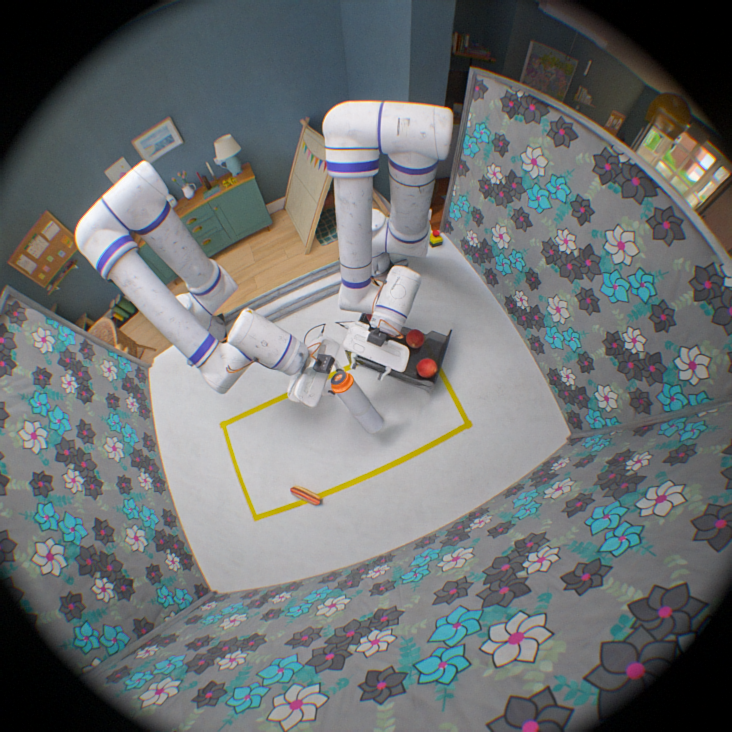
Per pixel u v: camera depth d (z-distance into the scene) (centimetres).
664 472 28.5
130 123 85.7
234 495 94.7
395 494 93.5
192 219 183.0
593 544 29.7
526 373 105.2
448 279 121.6
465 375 106.5
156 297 48.8
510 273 98.1
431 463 96.5
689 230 21.2
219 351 63.8
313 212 204.4
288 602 62.3
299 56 106.4
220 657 30.6
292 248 245.0
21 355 33.7
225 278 93.4
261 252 246.8
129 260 41.7
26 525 19.6
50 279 130.8
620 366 58.7
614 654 8.1
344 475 96.7
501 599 32.0
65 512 35.1
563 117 34.1
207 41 61.3
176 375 113.2
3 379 25.4
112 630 25.0
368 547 87.0
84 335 68.6
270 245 249.2
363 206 56.9
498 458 95.0
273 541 88.3
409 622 37.1
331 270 121.7
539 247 74.8
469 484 92.8
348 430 102.0
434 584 49.5
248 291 231.3
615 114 191.6
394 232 87.6
